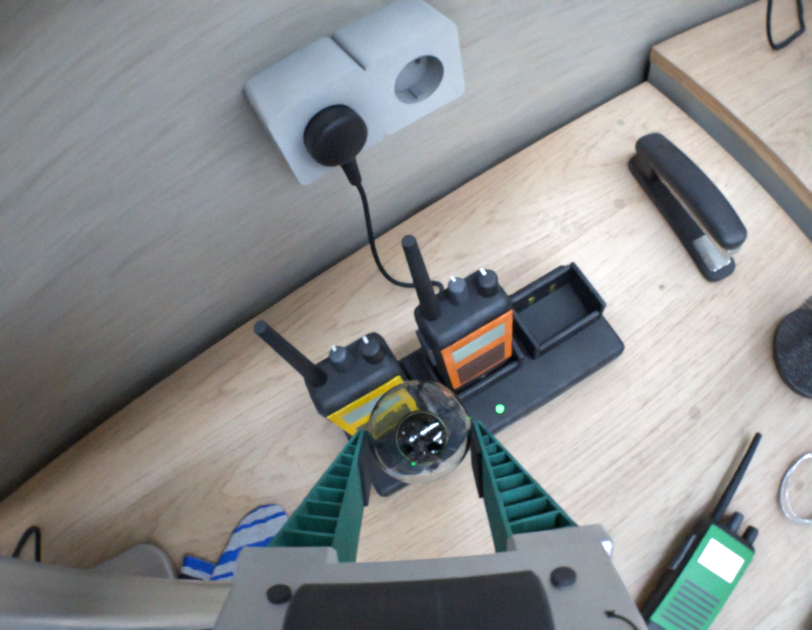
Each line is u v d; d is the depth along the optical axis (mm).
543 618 78
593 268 452
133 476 456
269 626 101
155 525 435
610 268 449
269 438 448
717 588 306
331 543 156
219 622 102
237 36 284
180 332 482
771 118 431
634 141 495
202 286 451
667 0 449
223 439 455
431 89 349
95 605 130
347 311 479
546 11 395
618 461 388
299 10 292
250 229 430
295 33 305
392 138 435
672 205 452
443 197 545
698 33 489
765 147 424
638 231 457
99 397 484
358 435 240
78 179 295
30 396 417
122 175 316
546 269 460
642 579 350
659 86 529
